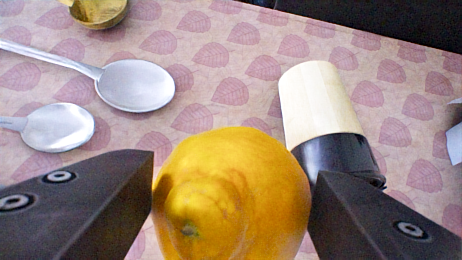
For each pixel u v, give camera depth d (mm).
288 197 101
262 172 100
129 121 315
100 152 297
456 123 363
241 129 119
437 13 406
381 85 373
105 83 326
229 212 84
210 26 382
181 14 385
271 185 99
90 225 60
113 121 313
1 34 342
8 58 330
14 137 293
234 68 359
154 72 337
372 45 402
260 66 364
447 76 394
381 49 400
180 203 84
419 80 385
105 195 72
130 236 89
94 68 326
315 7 425
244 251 92
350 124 256
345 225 79
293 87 290
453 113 369
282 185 102
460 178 331
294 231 102
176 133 315
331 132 250
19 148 289
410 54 403
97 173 83
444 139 350
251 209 92
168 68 348
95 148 298
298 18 406
